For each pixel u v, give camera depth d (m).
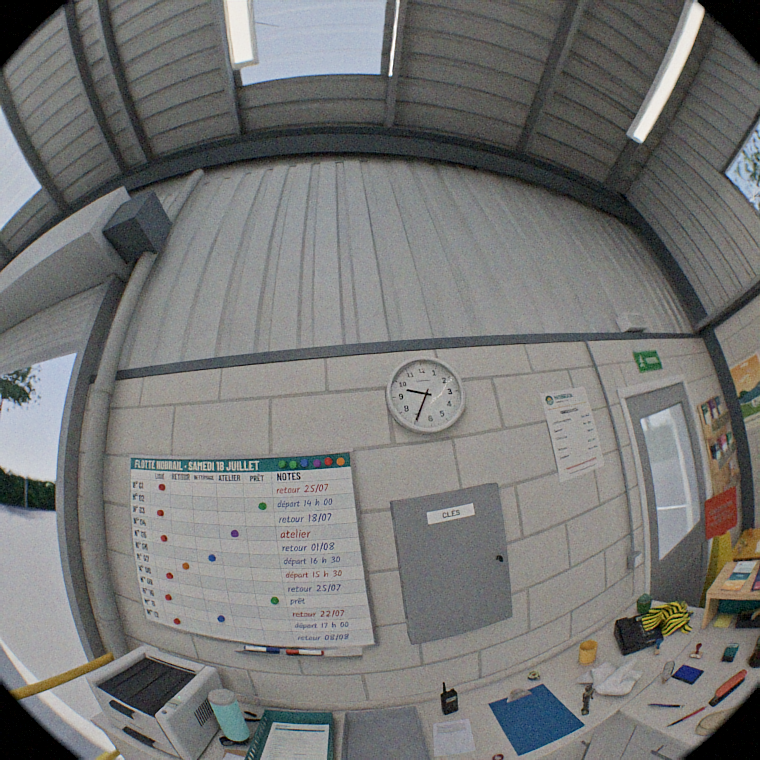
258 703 0.481
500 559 0.728
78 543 0.613
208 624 0.621
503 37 0.900
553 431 1.030
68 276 0.947
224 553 0.755
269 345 1.159
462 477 0.944
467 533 0.783
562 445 1.007
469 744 0.275
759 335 0.761
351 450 0.941
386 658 0.651
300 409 1.004
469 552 0.757
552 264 1.523
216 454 0.908
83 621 0.391
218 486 0.849
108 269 1.067
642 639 0.396
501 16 0.708
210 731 0.235
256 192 1.635
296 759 0.223
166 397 0.971
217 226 1.465
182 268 1.340
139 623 0.549
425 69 1.326
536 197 1.900
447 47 1.100
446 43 1.065
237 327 1.176
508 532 0.867
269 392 1.019
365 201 1.605
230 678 0.530
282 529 0.817
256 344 1.163
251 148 1.682
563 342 1.219
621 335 1.286
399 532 0.777
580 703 0.281
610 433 1.043
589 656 0.472
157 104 1.187
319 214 1.524
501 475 0.952
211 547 0.756
